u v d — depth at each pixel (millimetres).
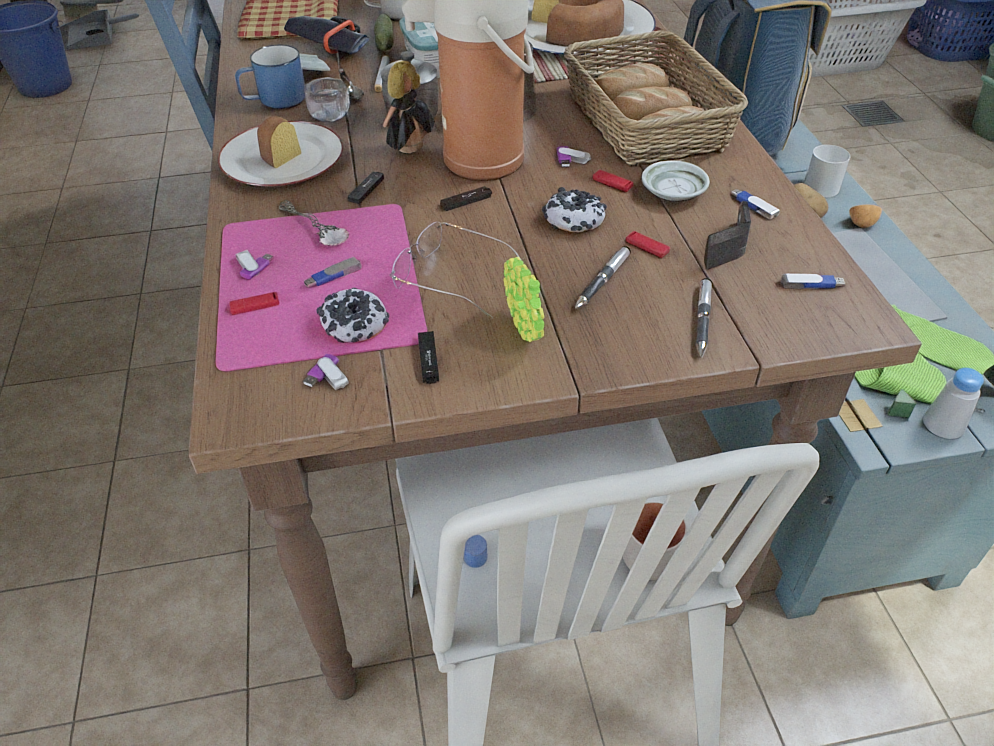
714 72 1319
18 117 2997
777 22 1652
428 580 1169
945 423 1284
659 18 3539
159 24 1589
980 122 2807
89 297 2286
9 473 1860
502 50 1107
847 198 1765
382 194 1237
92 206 2595
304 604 1239
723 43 1774
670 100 1328
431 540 1218
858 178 2658
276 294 1059
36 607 1627
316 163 1292
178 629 1590
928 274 1584
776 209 1180
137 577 1671
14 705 1491
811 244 1139
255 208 1215
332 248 1140
